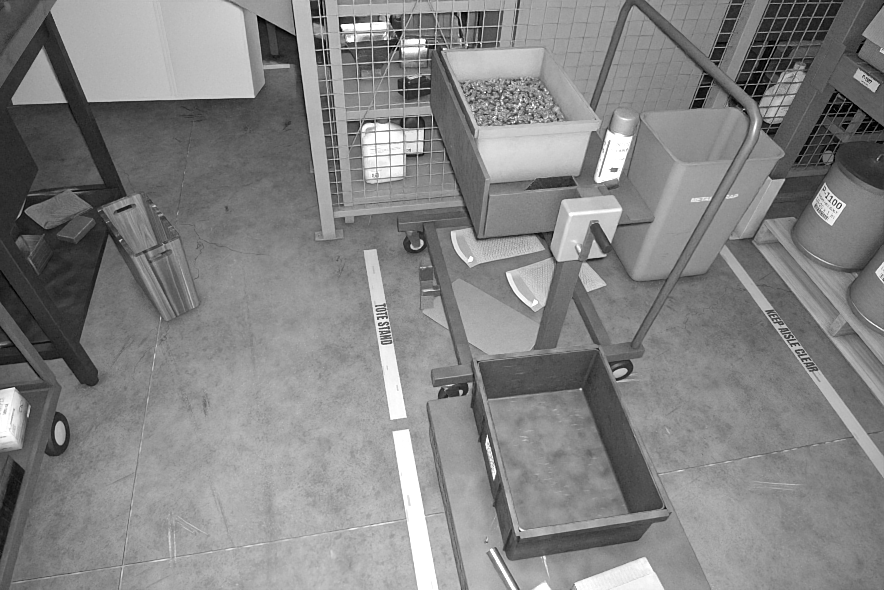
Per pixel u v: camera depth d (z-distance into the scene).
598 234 1.181
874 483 1.689
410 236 2.193
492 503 1.304
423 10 1.823
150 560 1.472
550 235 2.134
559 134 1.432
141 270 1.799
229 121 2.873
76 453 1.659
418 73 2.078
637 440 1.234
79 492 1.582
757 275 2.273
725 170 1.844
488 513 1.288
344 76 2.199
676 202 1.916
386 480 1.646
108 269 2.159
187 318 2.015
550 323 1.589
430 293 1.940
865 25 1.802
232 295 2.096
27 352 1.433
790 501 1.644
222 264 2.200
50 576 1.436
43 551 1.472
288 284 2.143
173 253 1.840
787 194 2.373
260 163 2.644
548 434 1.422
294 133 2.821
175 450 1.680
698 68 2.160
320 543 1.520
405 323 2.039
